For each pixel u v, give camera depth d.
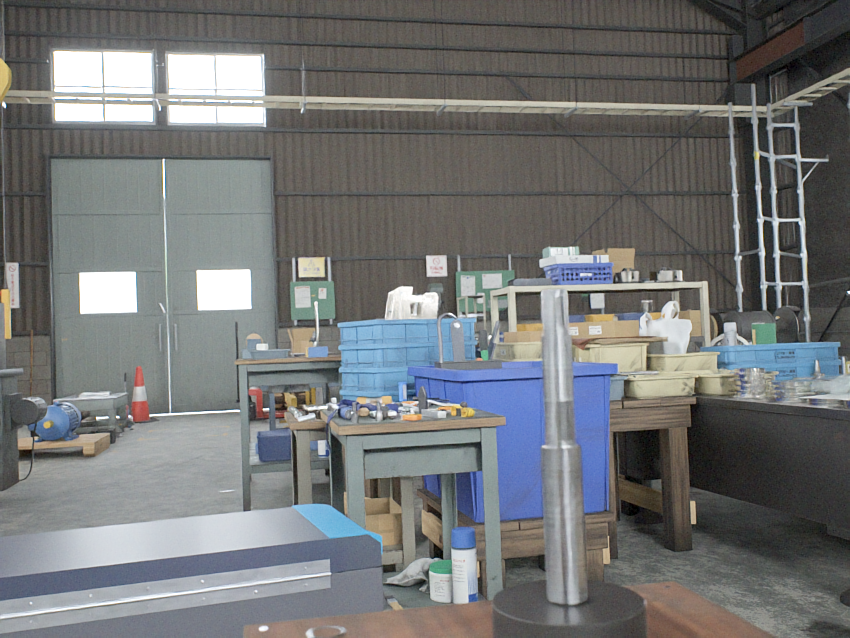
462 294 12.958
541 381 2.854
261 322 12.548
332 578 1.722
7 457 5.805
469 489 2.859
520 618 0.816
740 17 13.917
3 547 1.758
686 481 3.453
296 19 12.738
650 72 13.851
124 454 7.566
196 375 12.331
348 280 12.732
